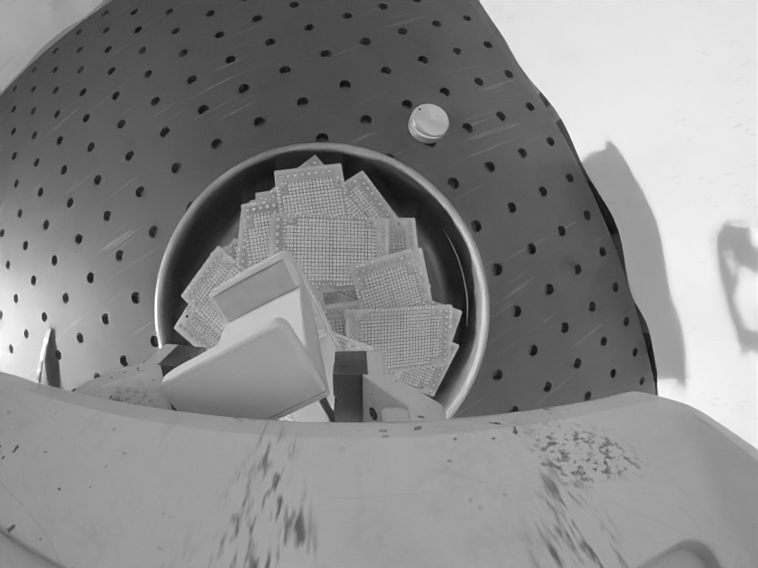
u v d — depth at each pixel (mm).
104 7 268
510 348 345
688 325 303
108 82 278
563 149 361
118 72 280
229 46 303
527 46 324
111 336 282
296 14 314
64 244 272
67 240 273
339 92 322
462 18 345
